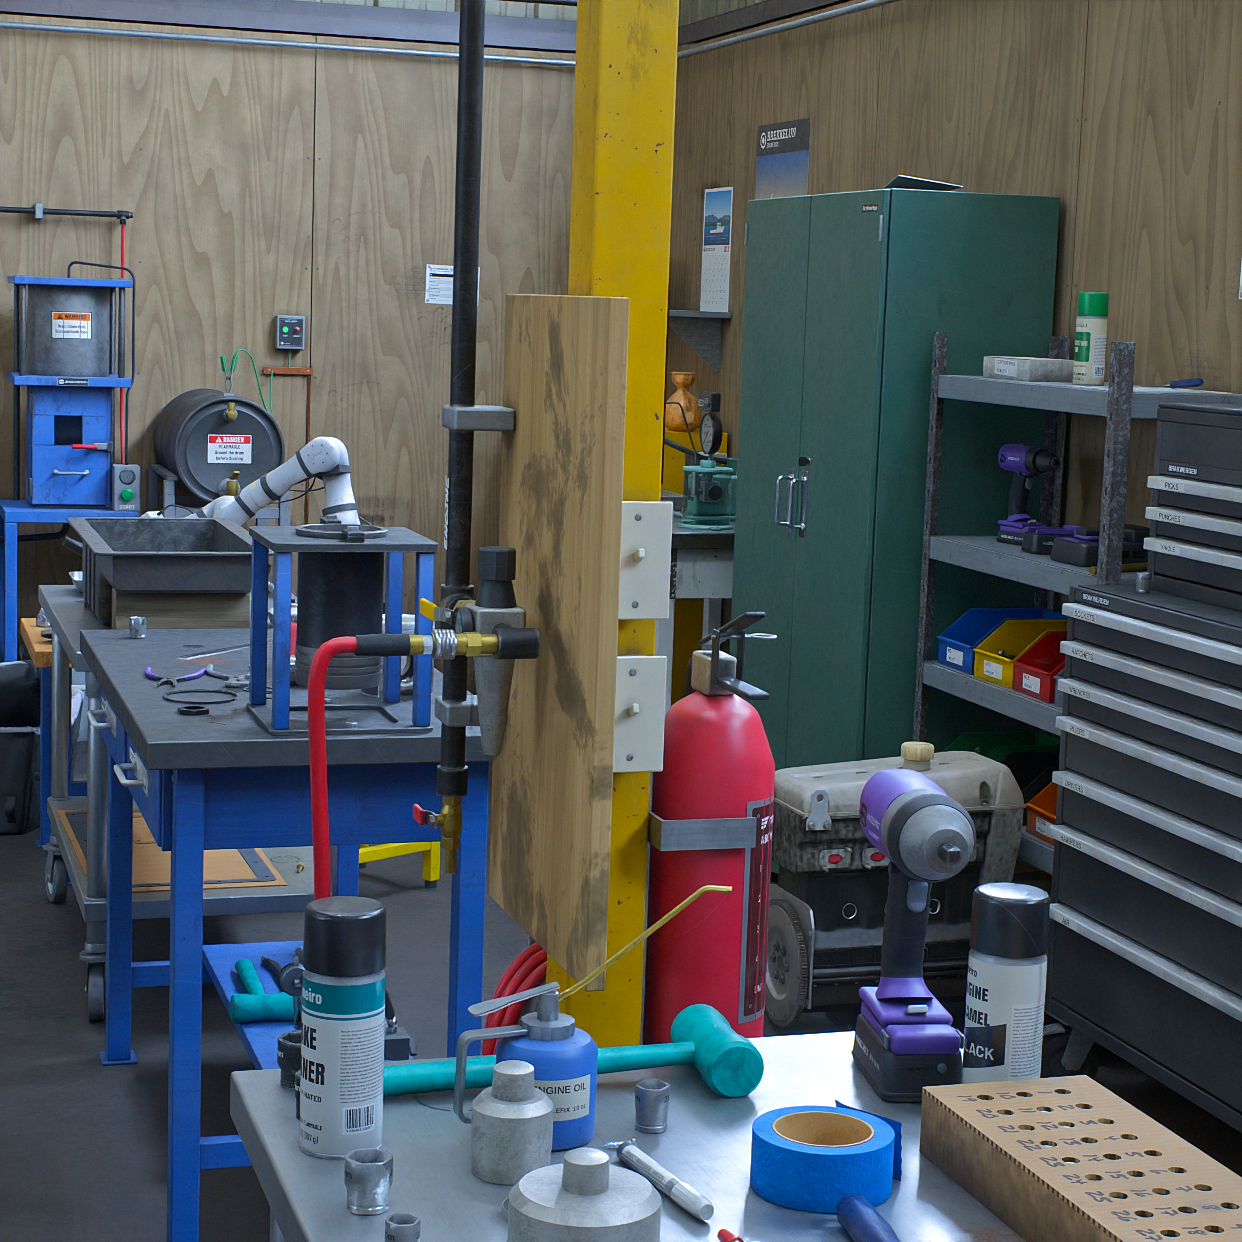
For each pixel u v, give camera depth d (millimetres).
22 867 6303
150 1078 4668
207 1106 4520
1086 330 5088
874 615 5705
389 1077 2036
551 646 2343
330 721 3819
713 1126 2004
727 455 7978
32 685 6582
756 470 6373
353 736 3697
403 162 8606
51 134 8222
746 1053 2072
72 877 5204
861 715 5732
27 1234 3884
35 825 6726
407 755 3722
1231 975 4150
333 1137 1893
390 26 8526
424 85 8592
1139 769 4446
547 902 2363
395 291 8661
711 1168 1907
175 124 8344
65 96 8219
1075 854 4683
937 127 6402
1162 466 4609
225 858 5336
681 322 7977
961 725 5816
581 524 2243
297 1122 1978
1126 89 5443
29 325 7936
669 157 2289
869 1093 2103
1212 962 4208
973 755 5185
